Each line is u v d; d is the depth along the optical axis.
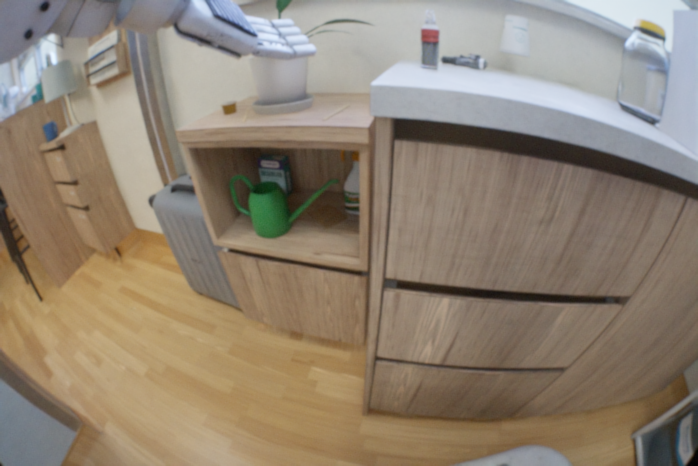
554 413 0.543
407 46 0.634
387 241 0.353
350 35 0.650
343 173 0.885
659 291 0.247
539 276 0.298
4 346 0.640
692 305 0.229
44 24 0.065
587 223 0.241
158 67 0.782
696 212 0.165
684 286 0.221
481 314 0.359
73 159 0.944
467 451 0.596
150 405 0.699
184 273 1.045
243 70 0.769
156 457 0.543
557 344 0.363
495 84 0.269
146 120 0.886
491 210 0.269
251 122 0.518
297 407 0.765
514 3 0.483
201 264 0.938
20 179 0.799
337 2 0.602
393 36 0.627
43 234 0.989
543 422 0.607
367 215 0.560
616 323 0.306
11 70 0.959
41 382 0.600
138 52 0.725
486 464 0.324
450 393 0.528
